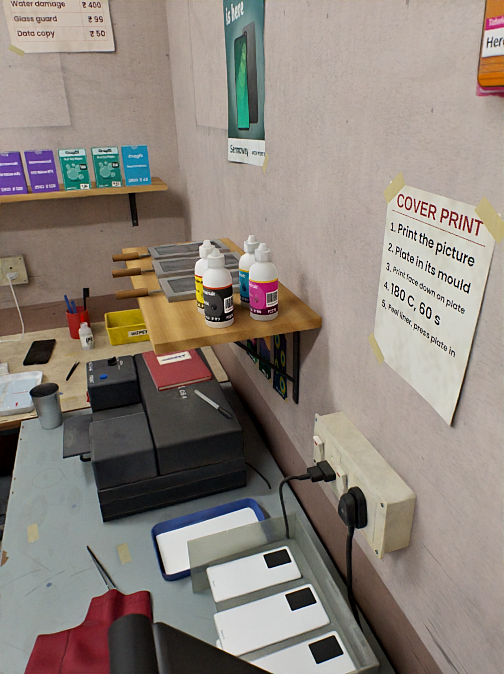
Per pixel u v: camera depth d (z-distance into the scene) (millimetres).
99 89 1615
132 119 1680
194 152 1514
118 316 1824
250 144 1002
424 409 572
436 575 602
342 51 620
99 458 931
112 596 822
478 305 460
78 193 1533
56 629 795
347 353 737
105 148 1528
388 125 553
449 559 571
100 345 1728
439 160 483
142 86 1650
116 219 1793
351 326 712
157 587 859
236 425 1012
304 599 758
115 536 963
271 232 970
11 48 1499
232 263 1040
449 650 600
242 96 1001
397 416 630
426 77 482
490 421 472
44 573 891
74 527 986
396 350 605
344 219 682
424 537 614
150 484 986
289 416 1041
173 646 378
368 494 635
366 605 814
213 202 1383
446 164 474
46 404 1247
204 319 804
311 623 723
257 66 898
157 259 1093
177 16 1448
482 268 449
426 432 575
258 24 863
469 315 473
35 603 838
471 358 483
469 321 474
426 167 503
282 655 682
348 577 712
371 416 697
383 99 554
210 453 1002
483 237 442
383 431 671
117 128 1677
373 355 664
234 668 420
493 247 433
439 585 599
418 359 564
